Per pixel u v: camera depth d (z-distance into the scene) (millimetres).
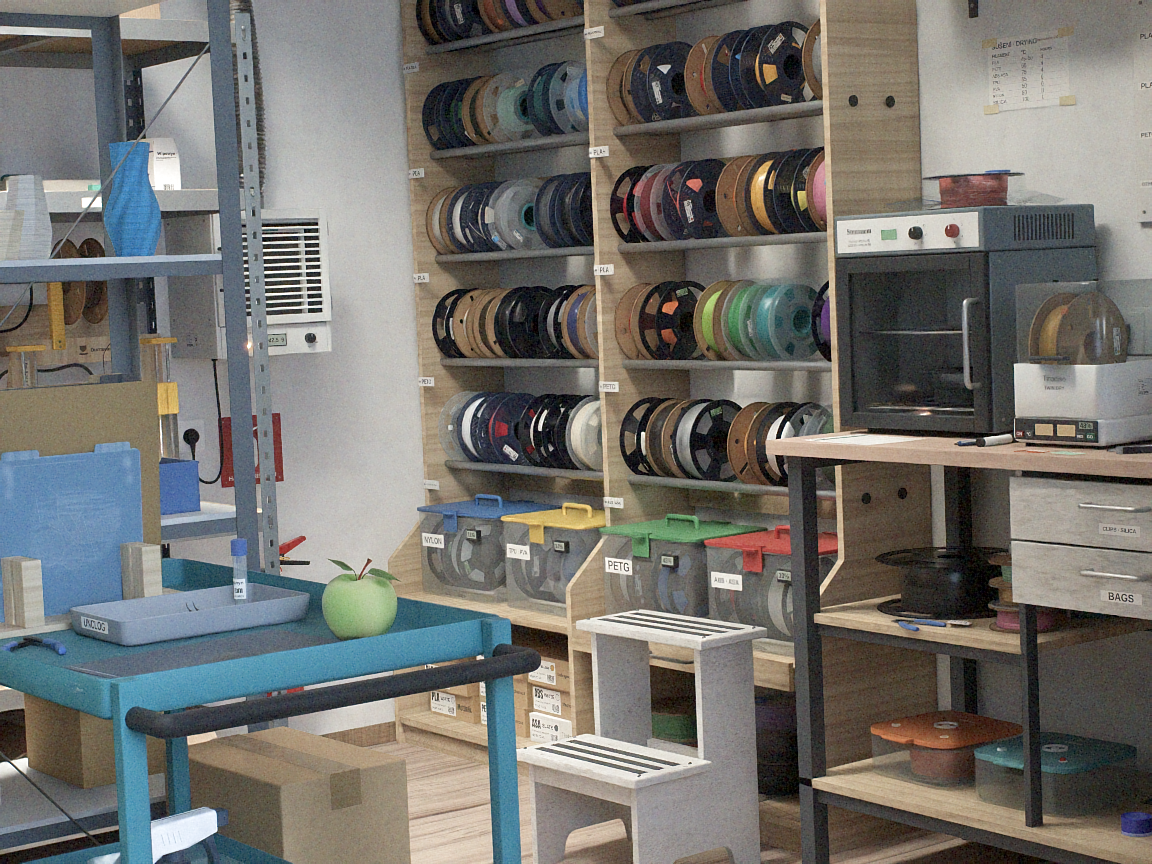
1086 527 3581
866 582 4481
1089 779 4113
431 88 5671
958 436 4092
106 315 5142
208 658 2213
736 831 4344
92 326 5121
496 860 2191
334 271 5563
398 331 5691
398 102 5667
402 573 5666
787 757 4667
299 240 5261
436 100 5653
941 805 3964
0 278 2875
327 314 5253
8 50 4770
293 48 5468
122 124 3376
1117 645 4224
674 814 4232
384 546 5686
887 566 4518
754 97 4640
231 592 2543
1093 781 4097
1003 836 3826
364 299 5622
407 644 2126
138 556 2517
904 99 4502
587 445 5198
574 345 5219
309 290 5270
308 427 5531
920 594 4135
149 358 4937
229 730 5420
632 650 4586
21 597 2425
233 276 3087
